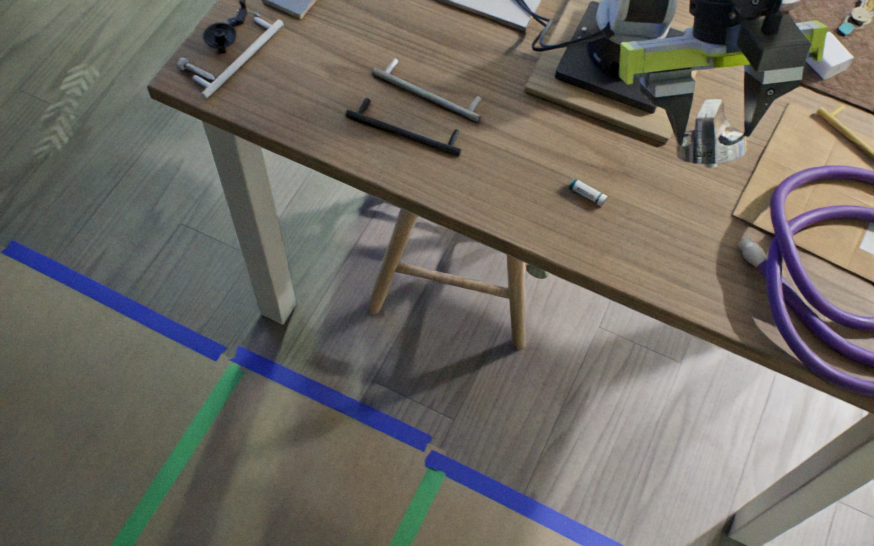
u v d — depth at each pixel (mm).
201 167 2062
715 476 1761
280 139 1190
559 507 1723
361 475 1739
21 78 2166
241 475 1732
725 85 1257
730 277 1113
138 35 2240
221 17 1286
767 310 1094
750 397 1841
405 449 1766
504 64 1262
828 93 1251
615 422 1806
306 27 1283
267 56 1255
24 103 2131
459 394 1824
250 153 1389
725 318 1087
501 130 1208
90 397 1795
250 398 1805
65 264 1934
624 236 1136
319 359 1850
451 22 1296
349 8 1302
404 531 1691
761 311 1093
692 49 820
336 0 1309
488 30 1291
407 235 1684
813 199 1168
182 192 2029
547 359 1866
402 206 1171
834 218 1144
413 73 1249
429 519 1704
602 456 1773
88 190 2024
